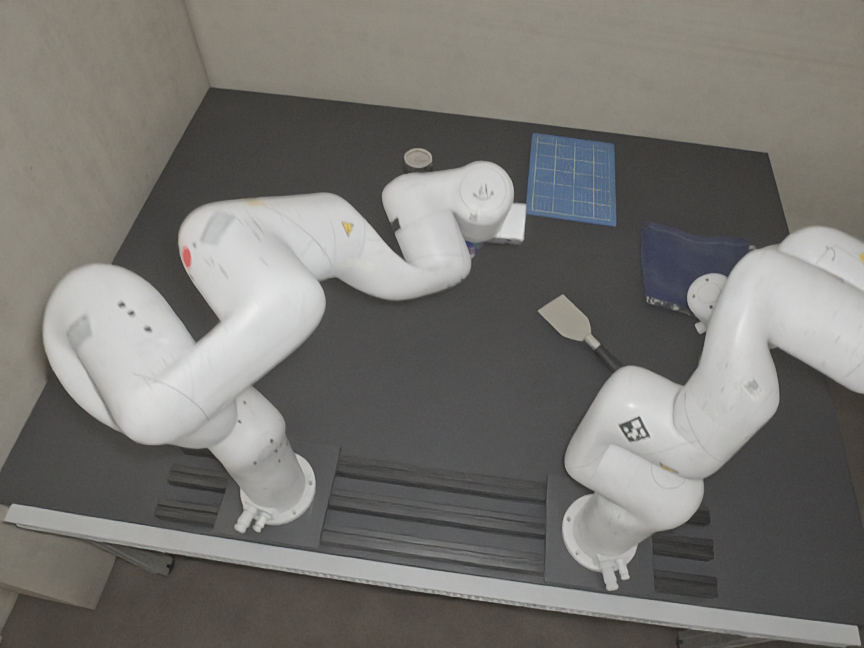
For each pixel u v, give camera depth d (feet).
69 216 4.196
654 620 3.163
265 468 2.624
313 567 3.191
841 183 5.701
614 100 5.370
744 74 4.954
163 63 5.051
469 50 5.189
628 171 4.969
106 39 4.272
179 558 5.540
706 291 3.016
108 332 1.514
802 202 5.976
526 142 5.117
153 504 3.328
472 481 3.391
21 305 3.865
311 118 5.184
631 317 4.155
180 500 3.346
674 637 5.330
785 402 3.834
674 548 3.209
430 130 5.154
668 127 5.512
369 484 3.442
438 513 3.285
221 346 1.473
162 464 3.456
